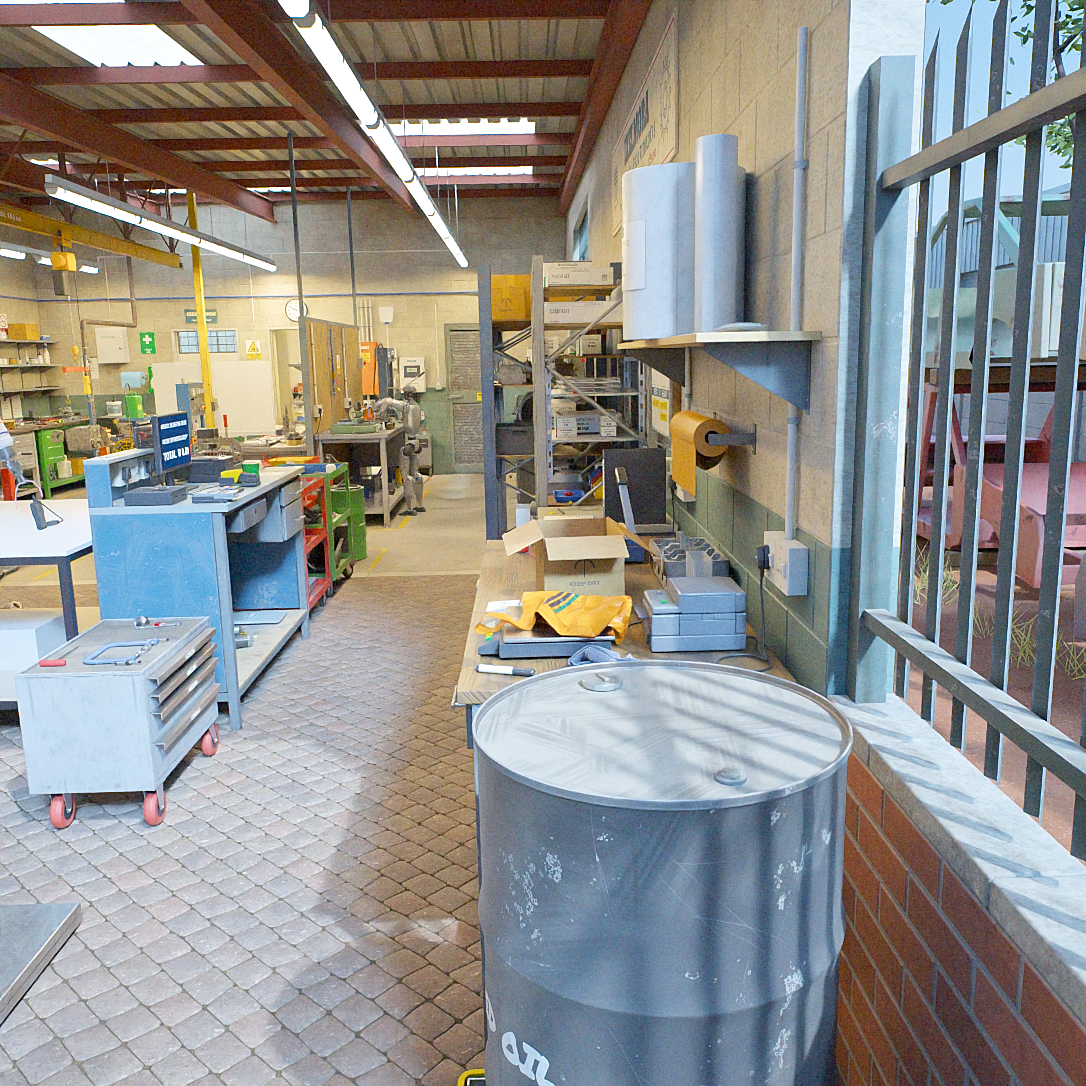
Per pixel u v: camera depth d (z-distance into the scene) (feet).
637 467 12.257
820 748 4.558
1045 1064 3.743
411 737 13.549
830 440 6.196
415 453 33.143
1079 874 4.190
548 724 4.927
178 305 42.537
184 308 42.566
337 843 10.622
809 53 6.433
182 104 24.483
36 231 27.884
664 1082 4.219
